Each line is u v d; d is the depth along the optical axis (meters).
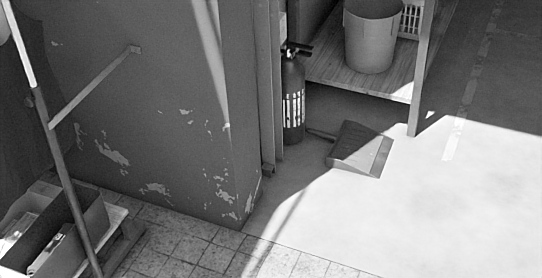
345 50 2.715
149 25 1.861
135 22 1.876
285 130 2.592
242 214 2.294
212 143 2.072
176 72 1.936
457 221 2.321
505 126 2.696
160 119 2.103
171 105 2.039
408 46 2.828
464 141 2.635
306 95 2.894
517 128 2.685
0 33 1.675
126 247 2.226
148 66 1.970
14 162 1.785
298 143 2.657
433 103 2.824
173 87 1.983
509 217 2.327
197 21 1.778
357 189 2.454
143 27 1.876
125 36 1.929
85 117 2.262
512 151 2.583
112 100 2.143
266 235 2.300
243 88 2.019
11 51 1.671
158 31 1.861
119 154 2.318
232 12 1.810
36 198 2.174
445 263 2.185
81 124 2.298
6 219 2.120
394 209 2.373
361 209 2.378
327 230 2.308
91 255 2.039
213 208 2.290
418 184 2.463
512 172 2.495
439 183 2.464
